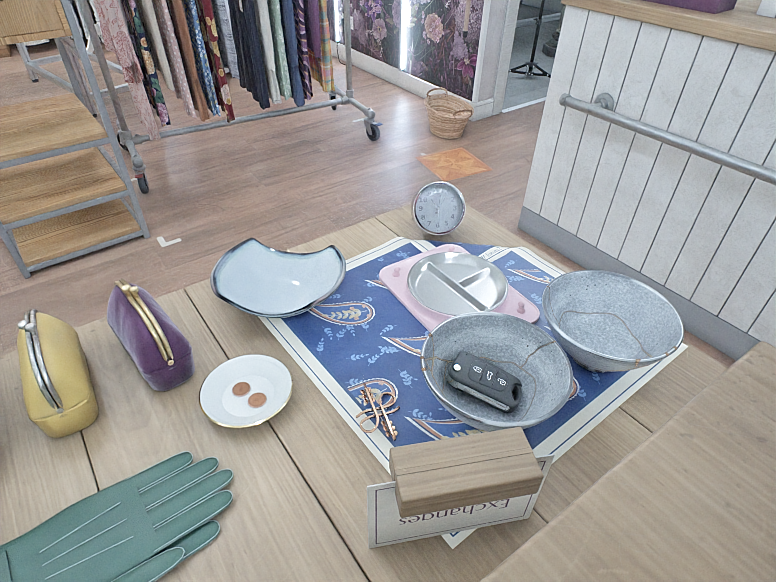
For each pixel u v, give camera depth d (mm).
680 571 193
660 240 1712
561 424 538
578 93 1759
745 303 1560
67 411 499
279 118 3170
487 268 707
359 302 684
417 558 433
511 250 778
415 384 577
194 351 614
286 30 2442
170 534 437
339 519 458
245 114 3216
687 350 621
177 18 2172
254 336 634
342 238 800
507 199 2430
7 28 1531
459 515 430
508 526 455
